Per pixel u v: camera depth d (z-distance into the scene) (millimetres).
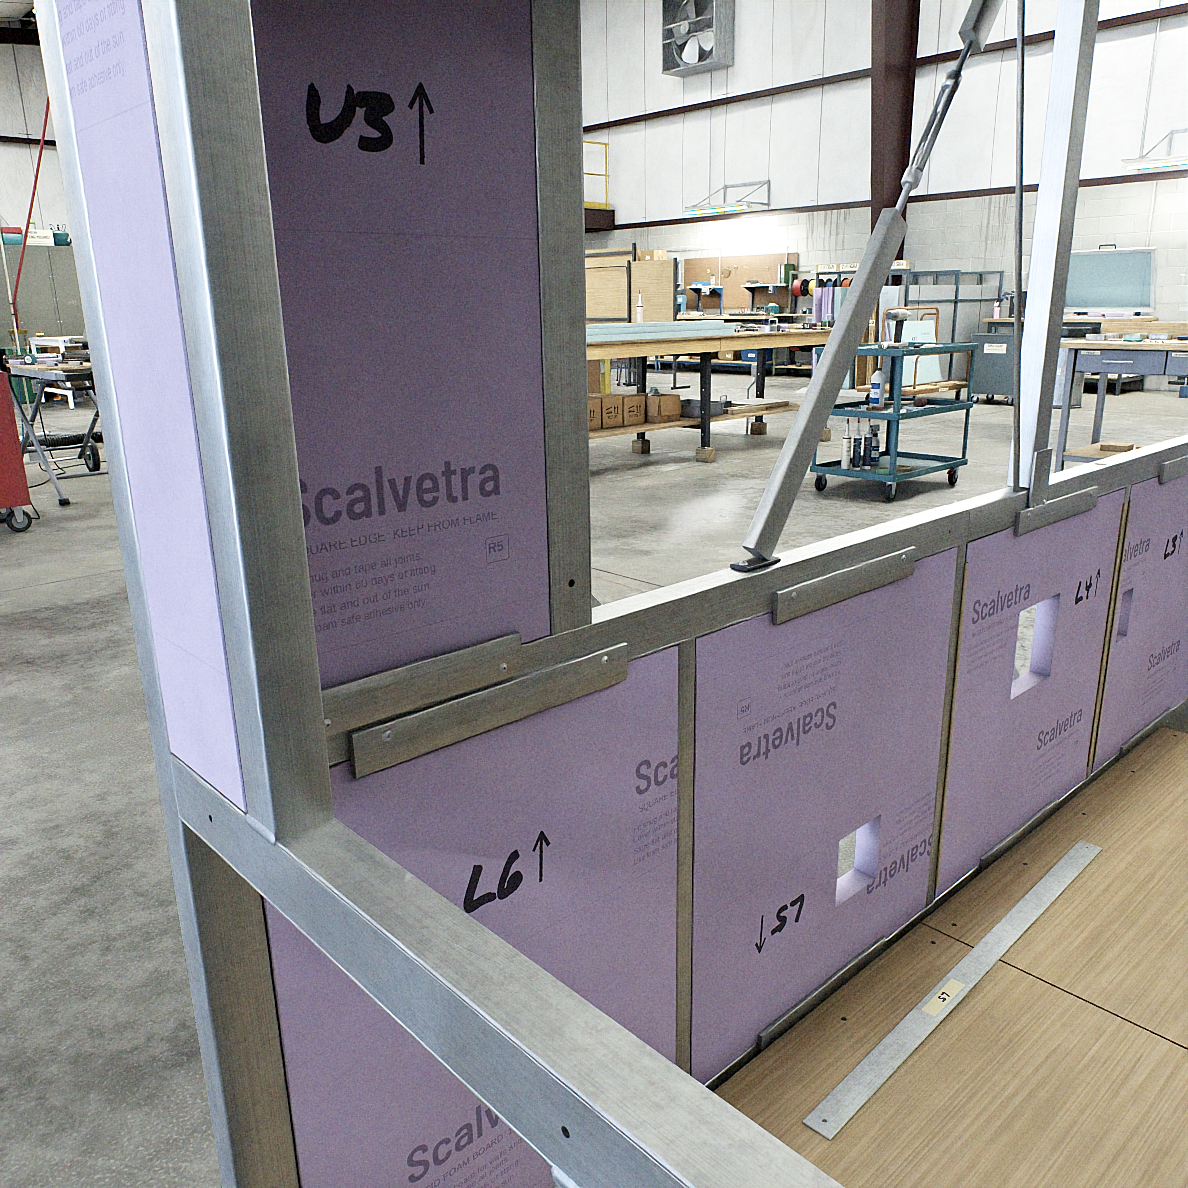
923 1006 1358
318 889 529
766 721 1164
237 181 475
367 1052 847
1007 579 1546
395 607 777
